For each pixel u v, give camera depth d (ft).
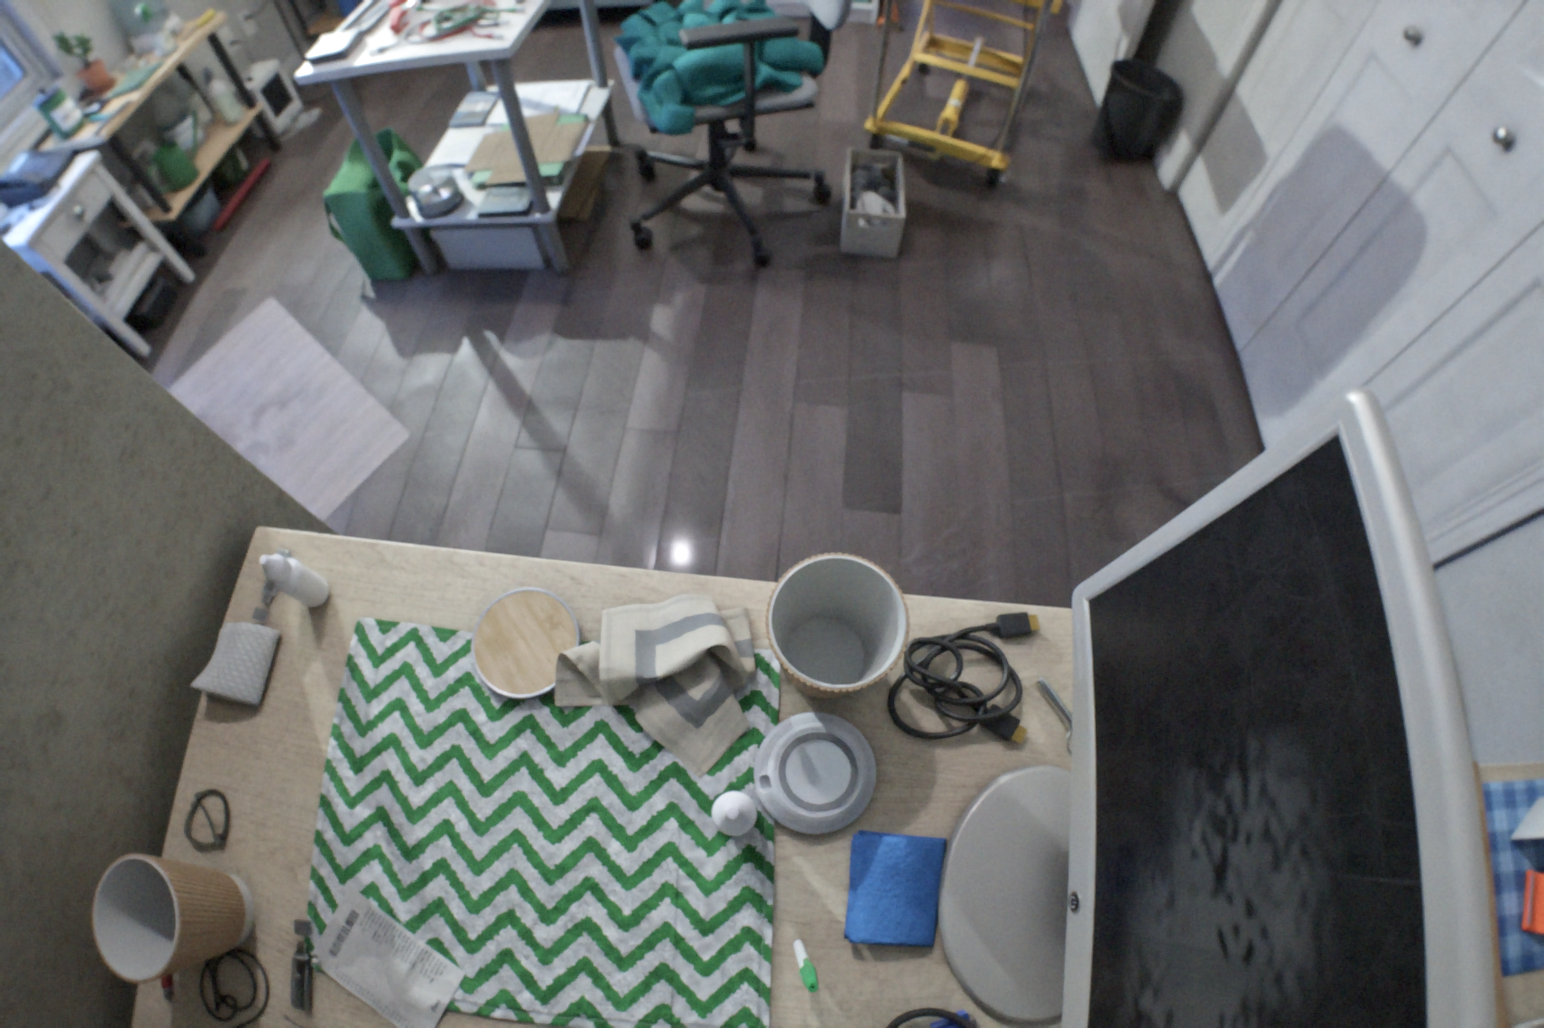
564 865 1.654
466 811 1.705
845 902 1.628
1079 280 5.740
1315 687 0.827
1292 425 4.607
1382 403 3.609
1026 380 5.249
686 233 5.933
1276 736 0.891
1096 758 1.424
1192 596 1.172
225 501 2.009
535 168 4.676
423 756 1.763
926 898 1.597
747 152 6.455
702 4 4.562
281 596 1.967
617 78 7.162
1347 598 0.790
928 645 1.906
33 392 1.226
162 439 1.695
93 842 1.435
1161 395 5.217
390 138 5.342
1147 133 6.175
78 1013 1.282
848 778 1.695
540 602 1.913
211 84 5.676
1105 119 6.307
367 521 4.770
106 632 1.526
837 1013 1.509
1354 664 0.760
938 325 5.474
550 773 1.753
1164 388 5.248
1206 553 1.144
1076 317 5.547
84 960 1.339
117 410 1.508
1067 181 6.365
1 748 1.169
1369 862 0.661
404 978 1.507
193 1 5.711
